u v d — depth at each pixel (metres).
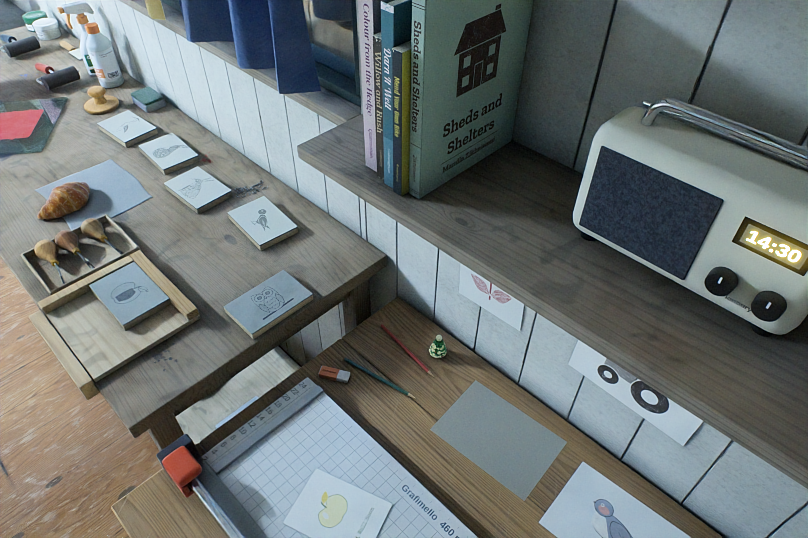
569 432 1.095
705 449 0.904
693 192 0.560
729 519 0.943
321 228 1.365
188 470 0.944
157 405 1.025
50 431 1.979
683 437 0.921
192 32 1.204
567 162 0.816
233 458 1.018
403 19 0.631
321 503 0.966
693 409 0.556
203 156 1.578
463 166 0.803
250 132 1.491
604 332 0.606
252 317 1.146
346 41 1.269
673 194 0.576
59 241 1.272
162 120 1.711
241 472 1.006
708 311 0.627
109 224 1.367
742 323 0.615
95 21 1.903
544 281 0.658
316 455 1.029
